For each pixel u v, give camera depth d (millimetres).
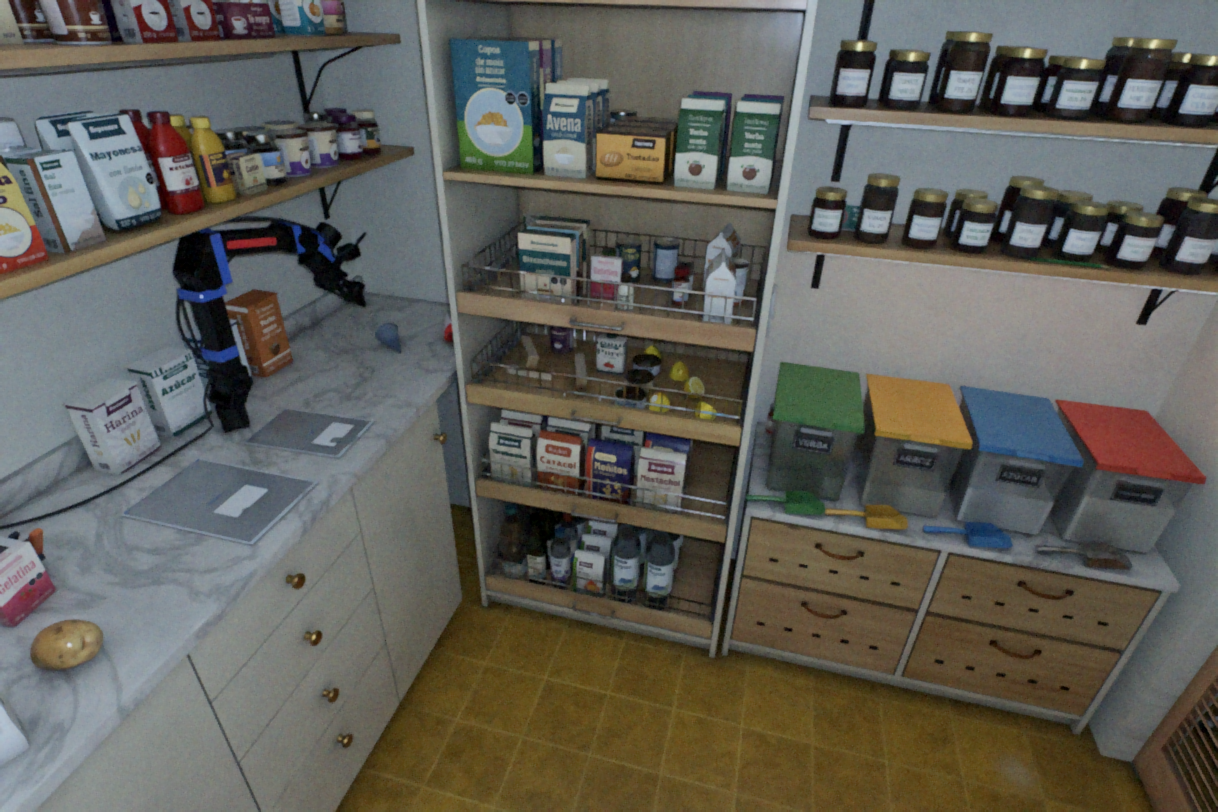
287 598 1303
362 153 1828
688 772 1789
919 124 1423
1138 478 1701
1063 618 1728
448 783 1747
